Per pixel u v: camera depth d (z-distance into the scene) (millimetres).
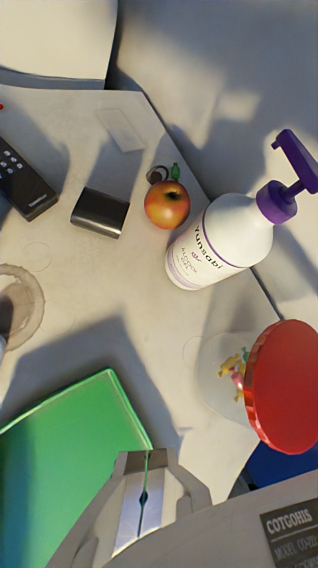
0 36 236
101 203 221
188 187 345
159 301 245
